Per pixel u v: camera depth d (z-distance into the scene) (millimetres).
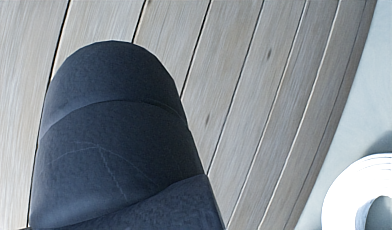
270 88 679
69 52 455
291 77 700
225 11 563
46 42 433
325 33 714
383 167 310
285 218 870
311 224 439
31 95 446
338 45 750
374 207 359
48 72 449
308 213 449
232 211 753
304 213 456
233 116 652
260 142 717
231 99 634
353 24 757
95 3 450
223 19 567
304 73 718
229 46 592
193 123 607
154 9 498
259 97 671
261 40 626
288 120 740
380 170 312
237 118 659
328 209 365
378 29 392
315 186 449
